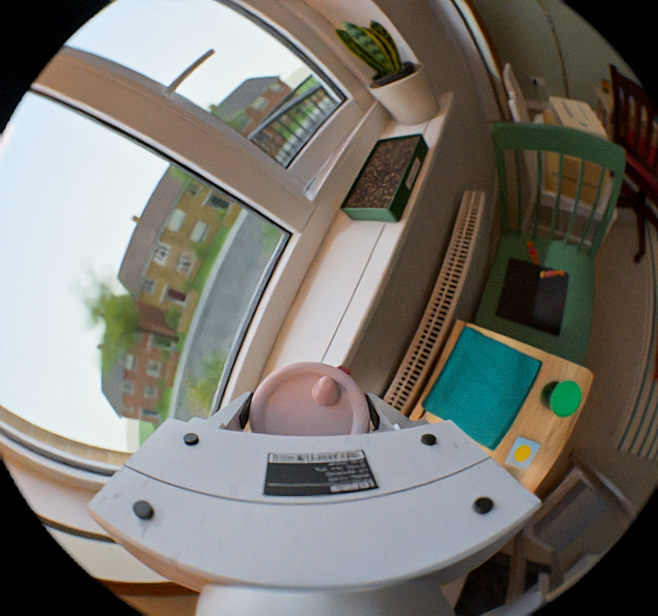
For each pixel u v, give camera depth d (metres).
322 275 0.404
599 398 0.401
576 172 0.336
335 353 0.327
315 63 0.303
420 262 0.481
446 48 0.347
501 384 0.307
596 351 0.492
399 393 0.472
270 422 0.118
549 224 0.808
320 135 0.401
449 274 0.498
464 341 0.375
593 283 0.357
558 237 0.760
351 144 0.406
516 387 0.285
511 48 0.468
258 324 0.390
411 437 0.068
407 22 0.213
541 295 0.486
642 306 0.289
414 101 0.320
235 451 0.055
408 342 0.562
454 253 0.500
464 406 0.338
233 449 0.056
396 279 0.425
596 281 0.559
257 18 0.161
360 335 0.322
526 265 0.542
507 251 0.602
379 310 0.413
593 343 0.516
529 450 0.216
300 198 0.372
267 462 0.052
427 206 0.441
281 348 0.410
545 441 0.206
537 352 0.282
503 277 0.593
